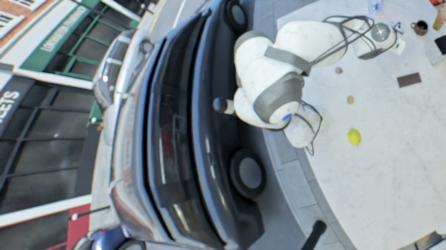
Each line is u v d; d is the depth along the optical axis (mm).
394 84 926
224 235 389
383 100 886
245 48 227
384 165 746
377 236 564
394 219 617
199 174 550
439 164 753
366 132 812
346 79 921
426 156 771
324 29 314
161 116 398
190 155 572
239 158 1073
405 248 1056
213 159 743
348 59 971
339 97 878
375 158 759
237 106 237
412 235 569
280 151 1448
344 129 810
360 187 689
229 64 1495
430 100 898
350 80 920
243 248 440
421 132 824
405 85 920
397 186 700
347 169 725
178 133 516
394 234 573
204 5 1394
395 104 881
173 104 556
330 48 309
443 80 951
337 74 930
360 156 758
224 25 1514
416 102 891
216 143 864
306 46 266
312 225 1121
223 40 1449
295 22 267
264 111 199
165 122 421
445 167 745
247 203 827
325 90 887
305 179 1358
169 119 469
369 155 764
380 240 552
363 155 762
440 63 995
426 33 1031
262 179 1243
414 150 784
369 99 884
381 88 913
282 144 1484
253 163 1256
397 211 638
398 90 913
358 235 561
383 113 858
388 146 788
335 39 339
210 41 1200
